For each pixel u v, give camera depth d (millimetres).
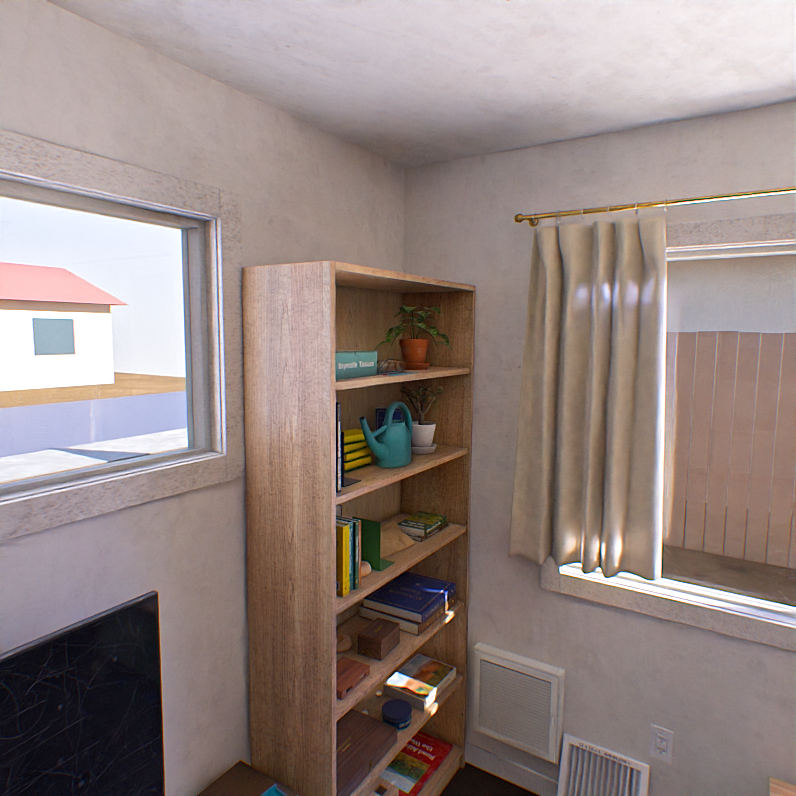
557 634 2143
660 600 1923
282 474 1597
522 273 2095
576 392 1939
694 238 1777
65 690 1098
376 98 1631
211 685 1648
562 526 1979
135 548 1416
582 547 1963
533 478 2028
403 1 1154
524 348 2006
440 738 2404
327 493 1515
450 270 2249
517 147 2049
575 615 2100
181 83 1439
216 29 1269
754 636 1784
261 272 1573
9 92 1124
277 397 1582
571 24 1235
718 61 1397
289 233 1793
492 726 2261
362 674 1755
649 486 1846
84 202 1302
